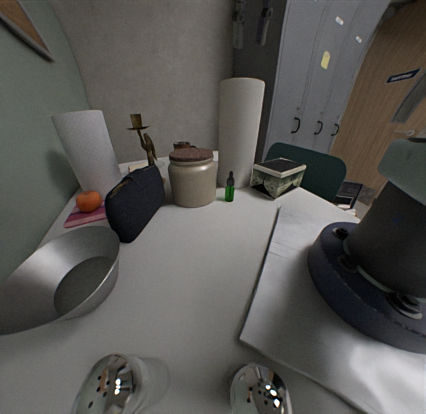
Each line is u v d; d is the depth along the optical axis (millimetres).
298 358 109
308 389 96
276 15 495
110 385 53
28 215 222
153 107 825
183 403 92
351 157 1751
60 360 106
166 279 193
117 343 125
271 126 786
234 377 69
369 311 106
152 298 170
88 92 626
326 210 338
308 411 87
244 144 350
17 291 121
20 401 89
